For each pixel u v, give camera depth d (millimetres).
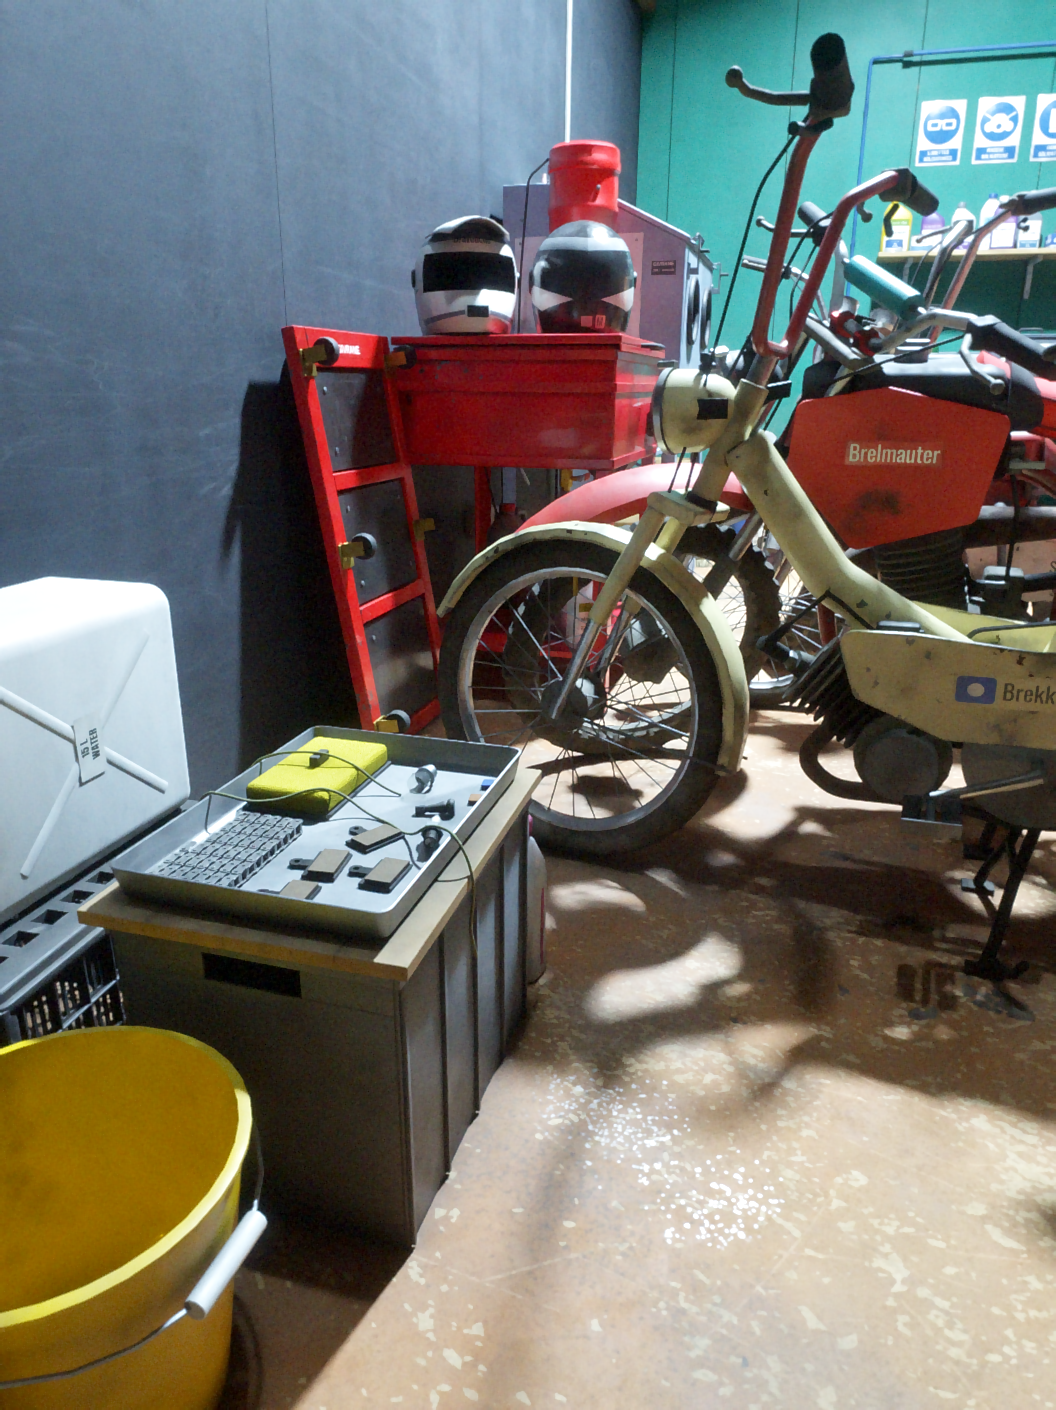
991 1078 1138
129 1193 857
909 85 4604
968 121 4581
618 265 2173
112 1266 868
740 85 977
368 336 2124
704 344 3421
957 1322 837
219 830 972
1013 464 1508
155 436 1579
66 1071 825
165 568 1638
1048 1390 779
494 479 3289
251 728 1952
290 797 1022
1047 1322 837
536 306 2259
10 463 1297
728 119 4868
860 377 1549
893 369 1537
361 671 2011
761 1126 1064
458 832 944
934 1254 905
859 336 1552
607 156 2679
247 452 1841
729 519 2305
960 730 1270
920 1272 886
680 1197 970
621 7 4389
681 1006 1271
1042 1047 1192
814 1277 881
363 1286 871
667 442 1398
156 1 1474
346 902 865
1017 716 1237
